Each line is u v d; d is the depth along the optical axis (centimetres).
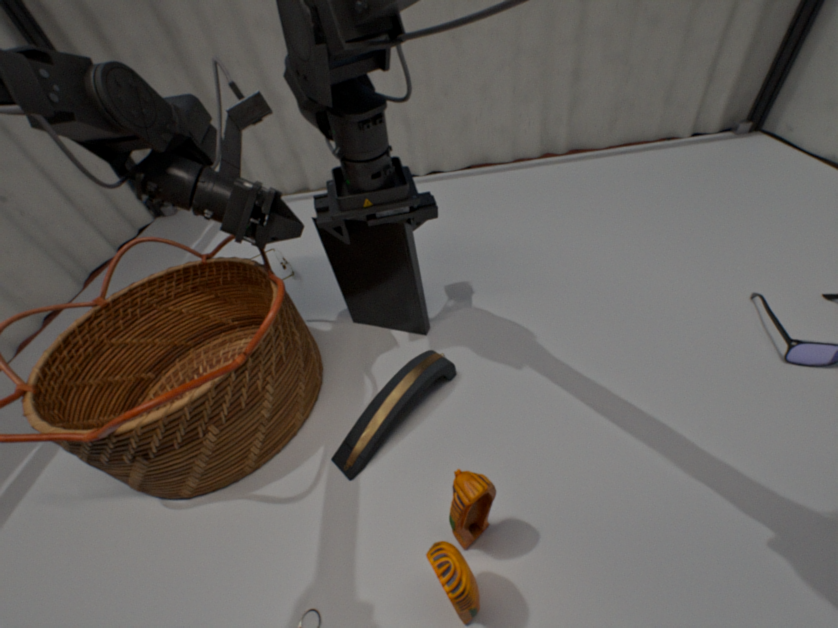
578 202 82.1
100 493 47.4
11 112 25.0
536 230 76.4
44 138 81.5
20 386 39.6
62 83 28.7
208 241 93.5
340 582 36.7
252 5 78.7
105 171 95.0
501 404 48.5
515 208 84.0
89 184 90.7
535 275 66.2
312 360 52.2
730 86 89.9
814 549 33.4
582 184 87.6
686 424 43.2
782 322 51.5
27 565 42.2
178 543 41.6
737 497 37.2
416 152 99.7
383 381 53.9
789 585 31.9
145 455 37.3
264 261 49.8
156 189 39.0
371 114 33.1
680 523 36.3
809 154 129.5
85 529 44.2
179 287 57.1
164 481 41.1
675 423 43.4
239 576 38.3
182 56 84.5
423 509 40.5
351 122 33.6
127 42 82.0
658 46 84.9
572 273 65.2
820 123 80.7
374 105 33.3
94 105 31.0
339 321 64.7
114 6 77.9
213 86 88.3
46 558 42.4
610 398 46.9
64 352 46.5
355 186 39.7
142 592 38.5
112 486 47.8
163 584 38.8
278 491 44.3
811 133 82.8
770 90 87.6
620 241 69.8
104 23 79.4
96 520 44.9
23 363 68.6
